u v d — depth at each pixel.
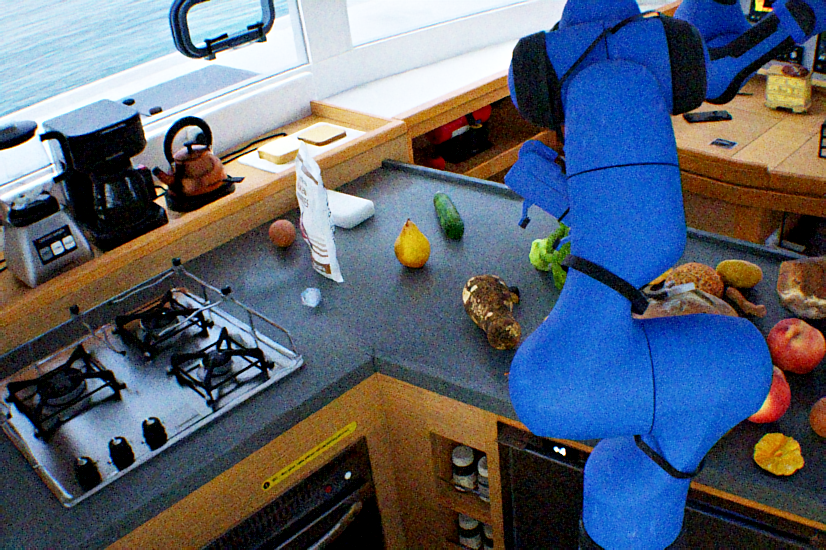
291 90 2.386
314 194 1.613
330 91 2.536
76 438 1.344
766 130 2.490
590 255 0.769
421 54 2.686
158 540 1.240
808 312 1.351
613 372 0.746
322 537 1.420
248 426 1.338
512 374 0.792
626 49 0.832
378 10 3.613
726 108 2.678
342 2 2.459
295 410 1.348
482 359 1.422
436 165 2.515
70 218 1.745
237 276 1.769
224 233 1.906
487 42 2.815
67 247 1.730
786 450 1.129
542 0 2.878
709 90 1.337
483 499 1.519
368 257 1.773
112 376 1.446
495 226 1.826
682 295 1.333
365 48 2.563
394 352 1.469
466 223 1.854
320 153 2.062
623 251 0.750
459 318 1.536
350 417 1.463
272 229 1.826
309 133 2.255
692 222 2.498
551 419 0.763
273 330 1.574
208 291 1.729
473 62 2.676
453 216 1.788
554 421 0.764
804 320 1.399
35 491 1.249
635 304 0.762
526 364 0.773
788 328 1.256
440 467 1.536
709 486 1.131
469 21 2.741
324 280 1.712
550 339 0.772
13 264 1.747
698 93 0.839
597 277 0.755
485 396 1.320
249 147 2.285
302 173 1.646
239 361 1.482
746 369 0.741
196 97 2.712
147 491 1.207
